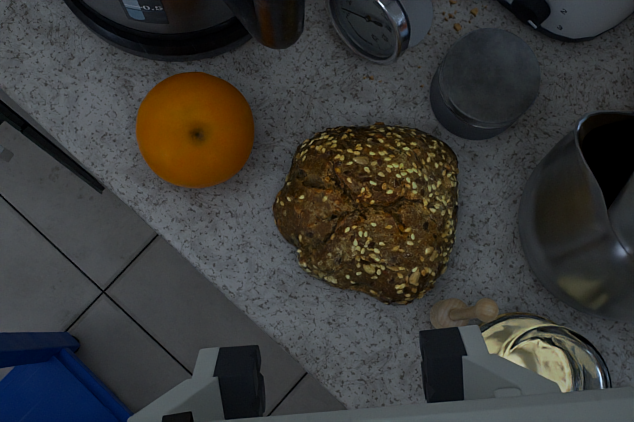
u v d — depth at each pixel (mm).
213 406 191
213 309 1438
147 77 537
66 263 1439
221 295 1442
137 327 1429
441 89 502
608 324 526
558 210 460
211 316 1436
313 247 508
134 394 1412
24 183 1456
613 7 487
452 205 504
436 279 512
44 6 541
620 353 523
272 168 532
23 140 1467
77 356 1417
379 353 518
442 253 506
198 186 493
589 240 438
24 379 1264
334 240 496
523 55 499
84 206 1455
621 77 550
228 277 521
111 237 1449
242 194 529
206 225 525
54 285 1433
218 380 192
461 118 501
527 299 526
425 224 495
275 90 539
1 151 945
